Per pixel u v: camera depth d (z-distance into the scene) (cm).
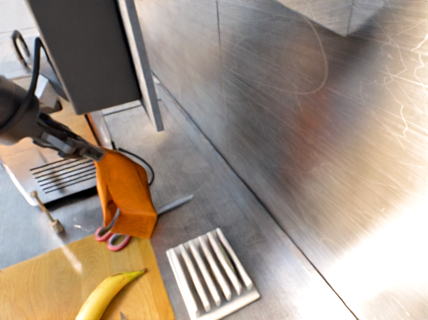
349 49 22.8
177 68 73.2
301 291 43.6
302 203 37.4
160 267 49.3
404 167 21.7
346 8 21.2
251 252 50.0
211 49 48.6
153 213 56.7
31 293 47.4
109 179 48.2
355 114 24.4
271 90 35.4
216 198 61.2
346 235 31.0
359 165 25.8
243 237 52.7
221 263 46.9
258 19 33.0
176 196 62.8
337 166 28.7
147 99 19.3
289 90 31.9
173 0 58.6
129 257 51.3
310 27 25.9
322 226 34.8
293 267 43.4
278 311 41.8
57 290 47.4
